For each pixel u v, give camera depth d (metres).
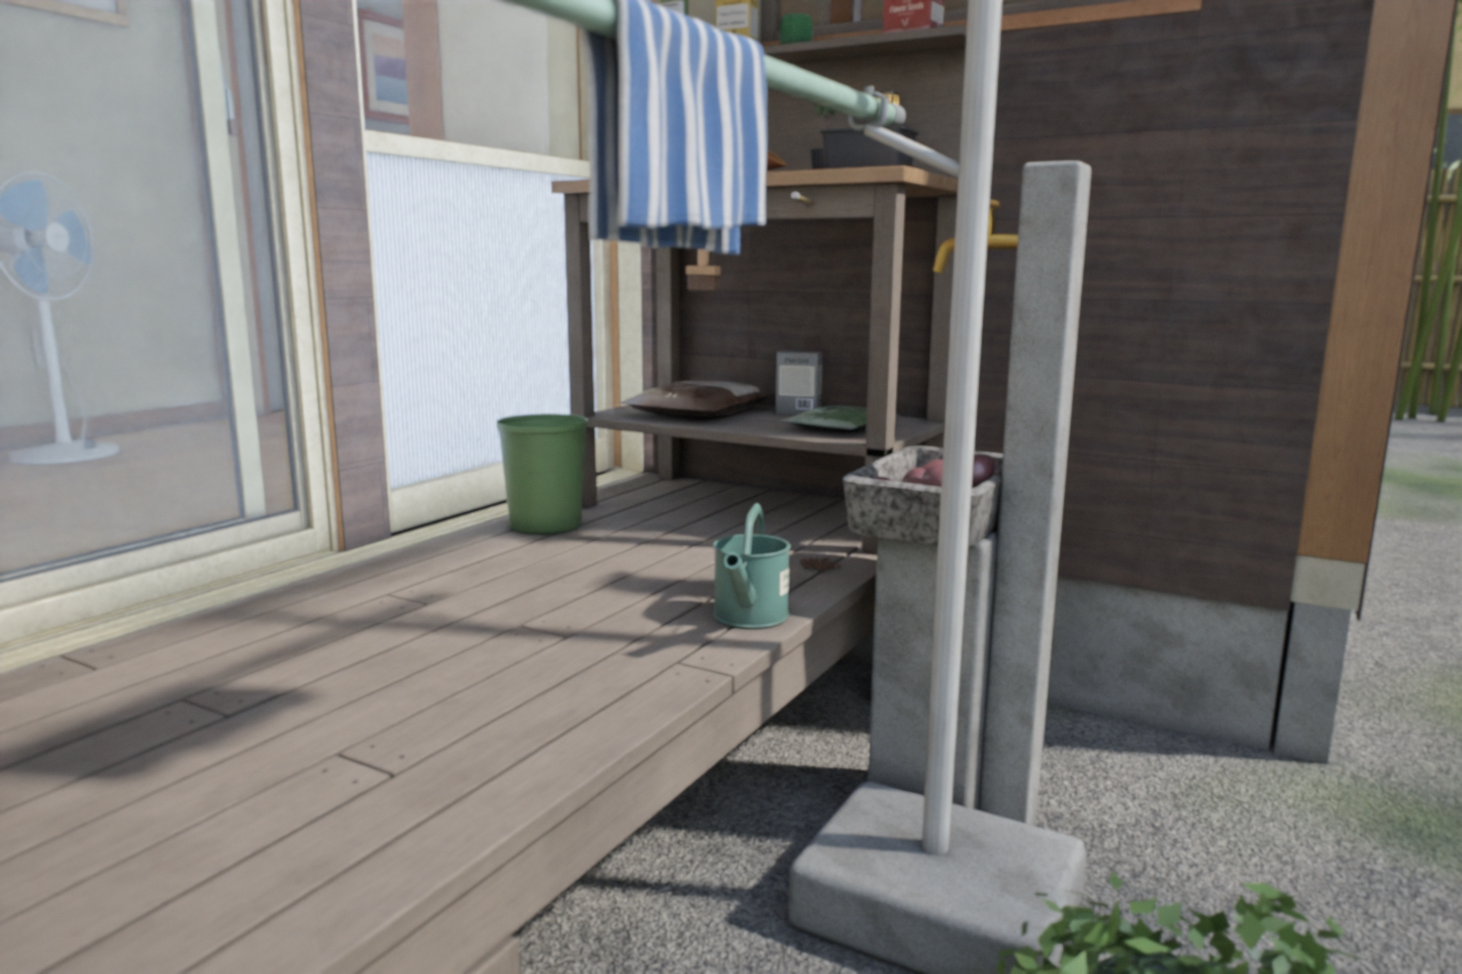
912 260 2.440
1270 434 2.129
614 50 0.989
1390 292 1.981
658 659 1.574
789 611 1.795
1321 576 2.142
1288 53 1.984
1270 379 2.109
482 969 1.082
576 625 1.719
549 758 1.260
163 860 1.042
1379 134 1.941
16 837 1.083
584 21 0.897
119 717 1.365
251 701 1.416
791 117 2.509
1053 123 2.223
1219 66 2.046
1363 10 1.913
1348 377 2.043
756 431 2.285
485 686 1.471
